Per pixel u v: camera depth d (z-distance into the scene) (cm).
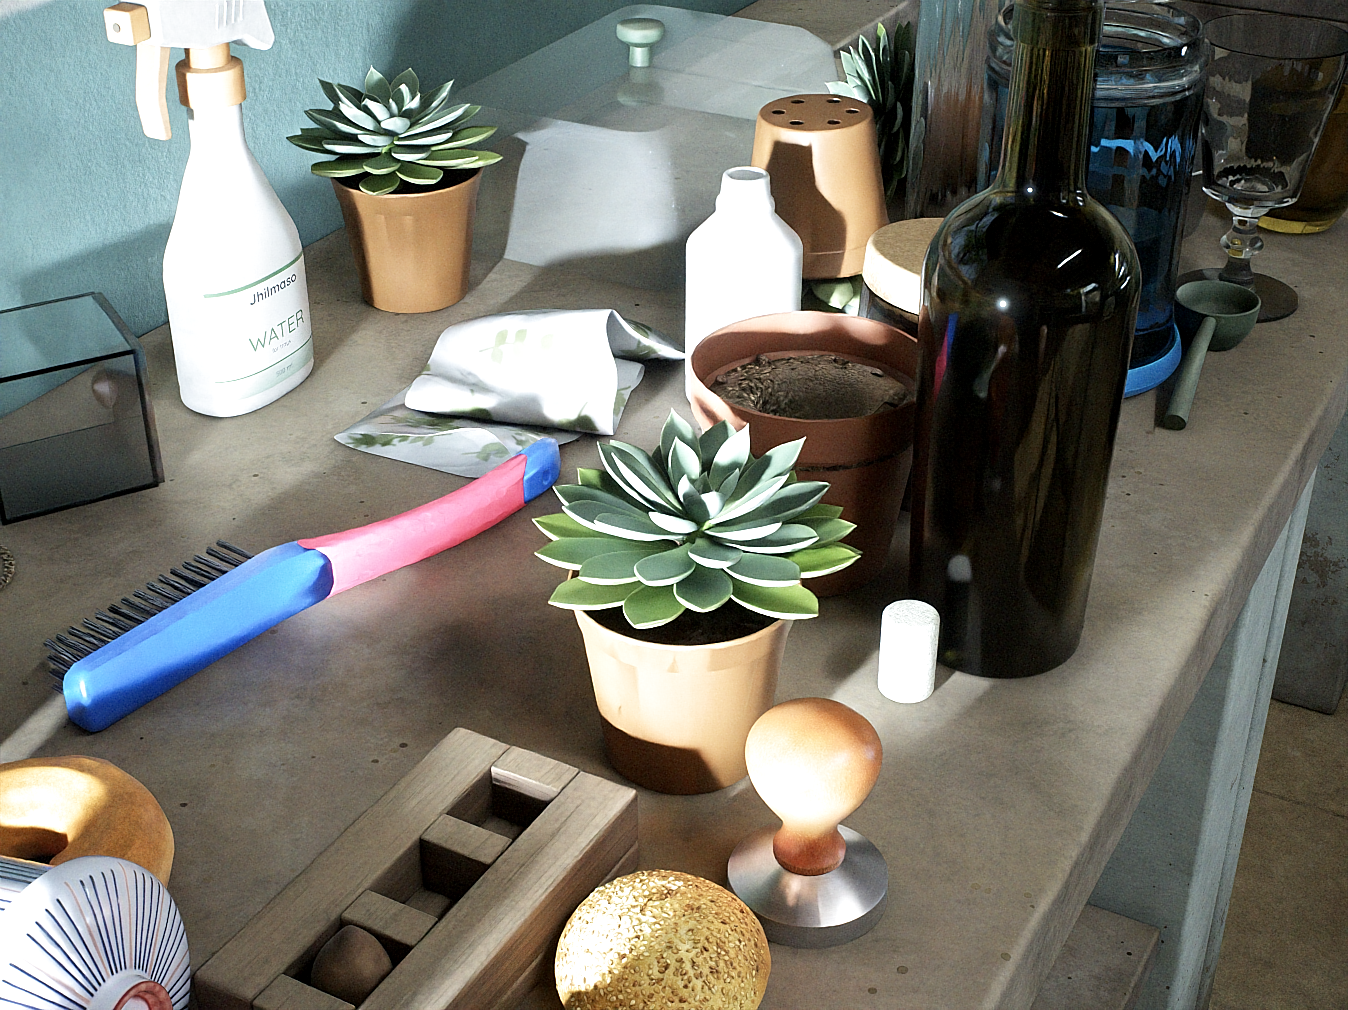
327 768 75.2
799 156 101.5
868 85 125.5
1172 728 83.6
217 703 78.8
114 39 88.8
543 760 69.9
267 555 83.4
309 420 100.4
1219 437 99.0
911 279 85.8
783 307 97.7
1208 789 141.0
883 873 68.3
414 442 98.1
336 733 77.1
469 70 132.7
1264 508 93.0
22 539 90.0
